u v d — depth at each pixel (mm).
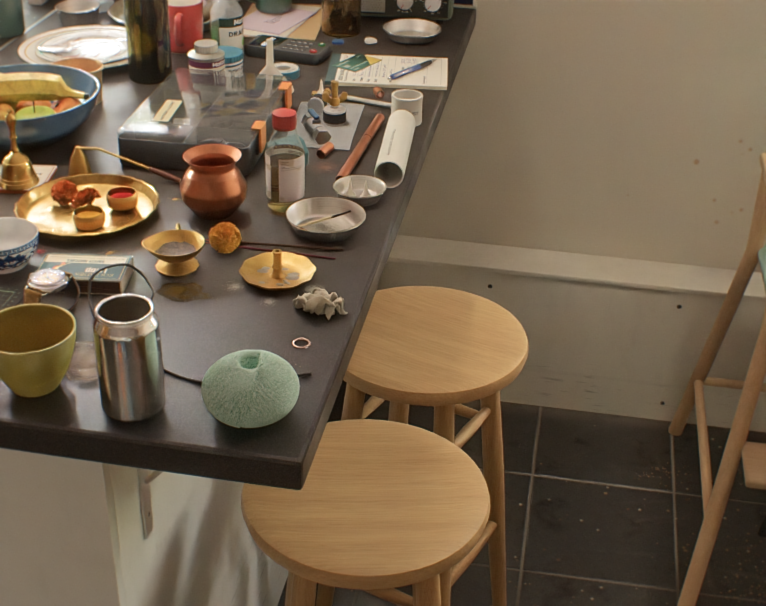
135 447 1208
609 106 2573
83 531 1314
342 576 1411
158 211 1648
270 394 1194
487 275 2703
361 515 1505
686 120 2558
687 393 2666
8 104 1856
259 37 2243
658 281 2651
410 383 1755
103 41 2236
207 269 1510
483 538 2056
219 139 1752
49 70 1931
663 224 2686
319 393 1282
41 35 2238
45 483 1288
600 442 2734
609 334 2723
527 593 2308
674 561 2395
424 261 2707
